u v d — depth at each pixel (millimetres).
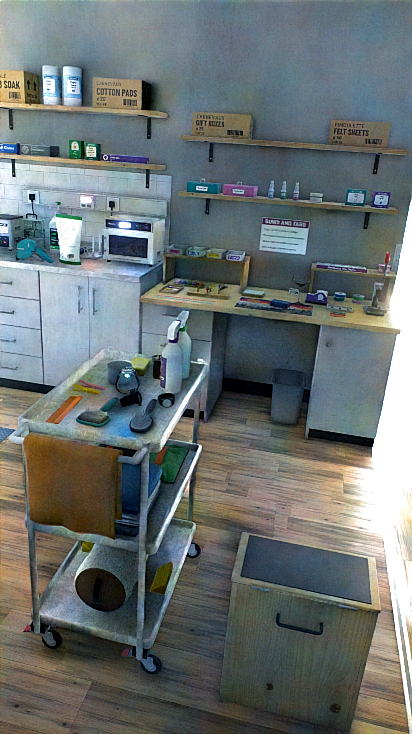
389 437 3426
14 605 2000
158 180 3523
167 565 2003
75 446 1388
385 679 1815
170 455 1978
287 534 2479
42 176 3685
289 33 3084
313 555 1629
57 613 1813
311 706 1624
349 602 1468
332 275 3494
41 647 1842
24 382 3689
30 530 1615
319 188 3331
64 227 3279
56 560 2229
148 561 2069
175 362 1762
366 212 3311
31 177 3704
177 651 1863
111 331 3334
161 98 3353
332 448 3247
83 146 3447
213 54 3206
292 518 2592
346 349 3059
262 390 3874
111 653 1838
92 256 3560
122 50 3308
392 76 3046
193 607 2047
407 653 1914
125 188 3588
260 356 3766
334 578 1545
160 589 1915
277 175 3359
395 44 2991
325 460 3112
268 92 3211
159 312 3232
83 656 1821
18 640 1862
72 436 1488
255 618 1554
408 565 2340
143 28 3240
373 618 1464
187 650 1869
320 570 1571
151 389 1826
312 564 1592
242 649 1606
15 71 3290
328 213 3370
